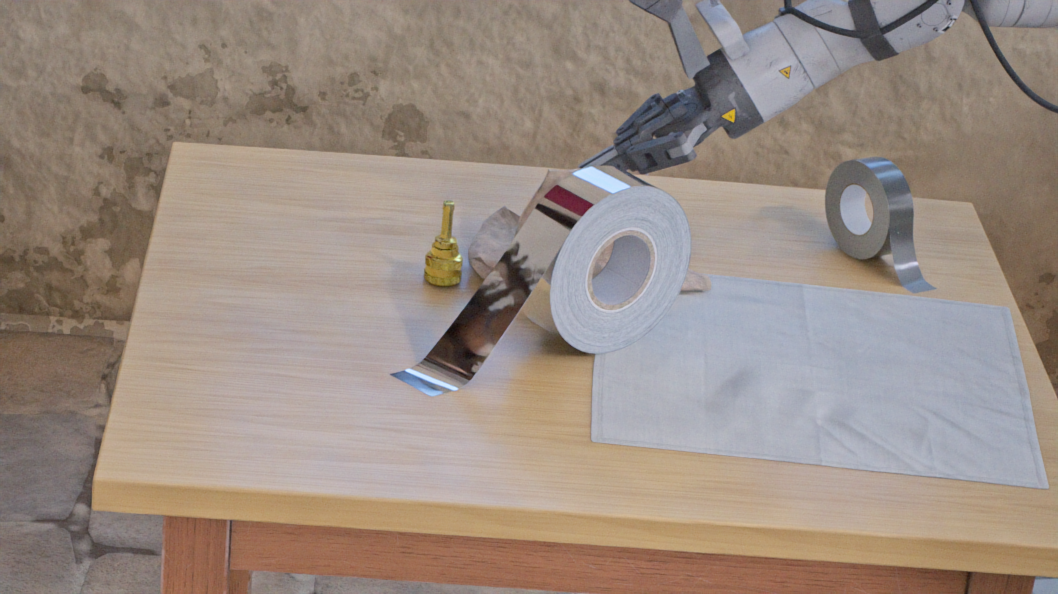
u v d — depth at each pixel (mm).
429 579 2258
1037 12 2440
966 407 2373
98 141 3956
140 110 3932
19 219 4015
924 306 2553
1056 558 2173
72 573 3487
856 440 2302
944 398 2385
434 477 2194
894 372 2422
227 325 2411
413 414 2287
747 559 2245
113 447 2201
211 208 2634
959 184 3964
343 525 2170
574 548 2242
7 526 3579
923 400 2378
